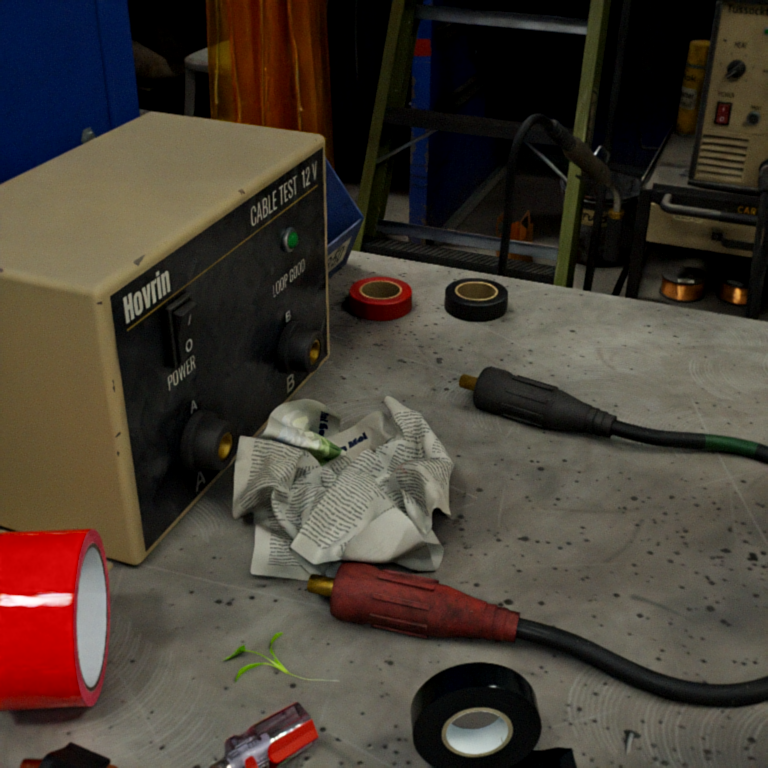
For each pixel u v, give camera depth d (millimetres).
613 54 3831
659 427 885
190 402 740
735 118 2064
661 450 856
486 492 805
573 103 3971
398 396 924
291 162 816
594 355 990
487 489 808
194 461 745
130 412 669
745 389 940
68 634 563
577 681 641
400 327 1035
